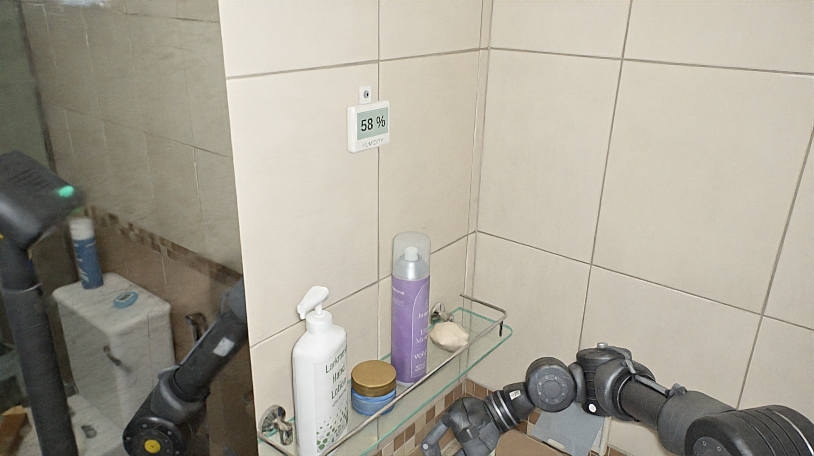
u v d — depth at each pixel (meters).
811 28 0.749
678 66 0.852
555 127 0.991
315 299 0.699
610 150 0.944
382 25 0.809
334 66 0.763
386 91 0.849
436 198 1.016
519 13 0.975
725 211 0.866
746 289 0.878
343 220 0.846
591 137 0.958
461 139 1.030
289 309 0.806
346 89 0.787
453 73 0.964
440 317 1.093
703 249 0.899
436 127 0.964
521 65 0.998
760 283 0.864
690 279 0.924
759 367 0.898
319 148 0.775
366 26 0.786
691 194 0.888
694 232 0.900
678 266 0.929
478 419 0.915
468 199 1.099
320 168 0.785
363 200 0.869
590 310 1.045
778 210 0.825
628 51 0.887
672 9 0.836
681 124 0.870
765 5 0.771
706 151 0.859
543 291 1.094
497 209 1.107
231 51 0.640
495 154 1.077
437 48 0.916
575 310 1.064
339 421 0.776
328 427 0.752
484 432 0.912
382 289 0.960
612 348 0.906
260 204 0.722
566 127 0.979
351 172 0.834
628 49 0.886
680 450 0.714
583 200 0.996
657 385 0.798
